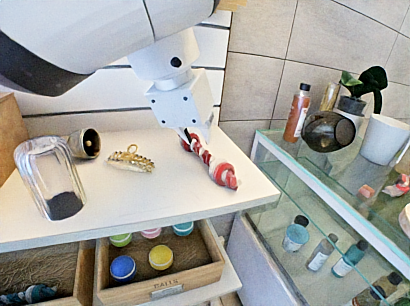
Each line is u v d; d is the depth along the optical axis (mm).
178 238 576
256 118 634
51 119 398
